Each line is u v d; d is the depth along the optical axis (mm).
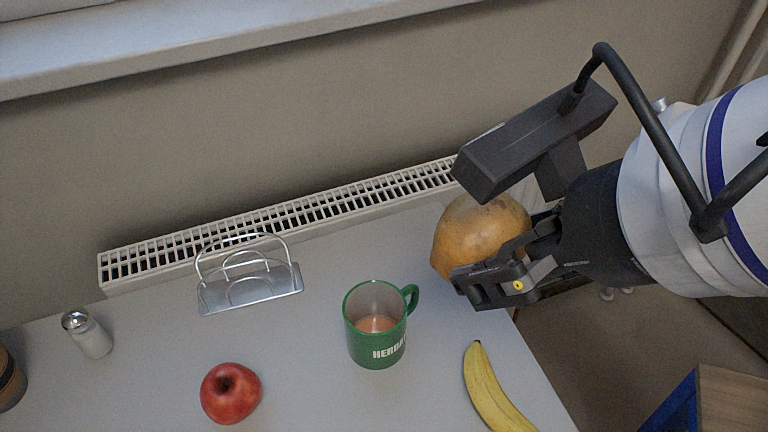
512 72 958
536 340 1578
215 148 847
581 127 350
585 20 933
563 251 332
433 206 917
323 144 920
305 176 957
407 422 687
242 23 703
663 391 1479
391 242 869
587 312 1636
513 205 435
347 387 717
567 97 339
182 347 755
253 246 887
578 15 919
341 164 968
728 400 722
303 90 829
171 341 761
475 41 880
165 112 773
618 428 1417
